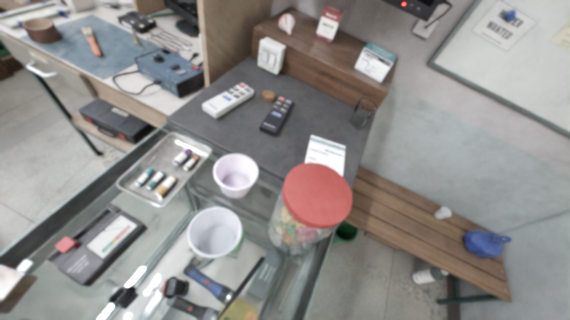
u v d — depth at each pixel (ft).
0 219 3.481
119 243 1.122
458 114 3.007
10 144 4.164
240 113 1.991
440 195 4.178
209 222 1.324
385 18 2.559
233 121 1.916
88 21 2.772
